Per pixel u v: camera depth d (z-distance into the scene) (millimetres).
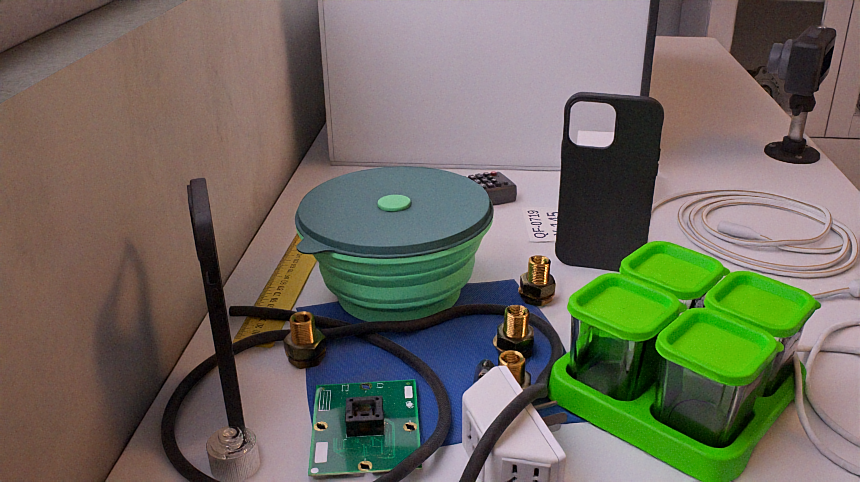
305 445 527
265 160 836
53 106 433
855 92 2278
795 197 852
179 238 616
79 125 462
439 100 907
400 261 588
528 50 871
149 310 566
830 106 2313
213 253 462
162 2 607
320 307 677
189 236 636
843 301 676
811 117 2326
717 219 819
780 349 493
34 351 422
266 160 840
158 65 566
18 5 491
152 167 563
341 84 909
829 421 532
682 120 1094
